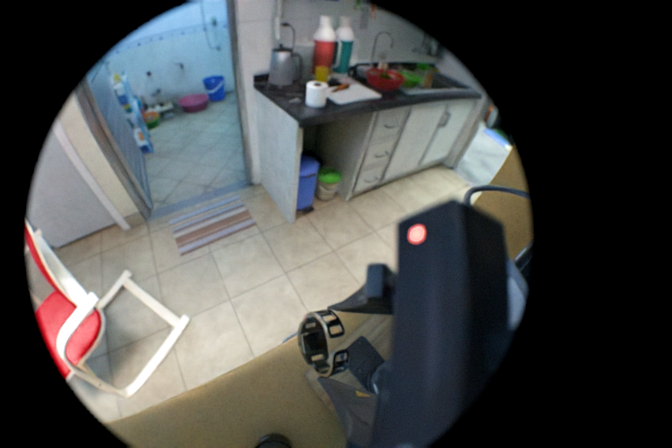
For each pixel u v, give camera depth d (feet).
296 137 3.860
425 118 5.038
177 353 3.933
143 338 4.068
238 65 4.222
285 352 1.522
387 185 6.706
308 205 5.978
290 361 1.487
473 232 0.191
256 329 4.219
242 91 4.668
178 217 5.893
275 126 4.402
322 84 3.589
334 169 5.970
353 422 0.397
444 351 0.167
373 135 4.638
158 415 1.265
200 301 4.542
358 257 5.174
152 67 8.756
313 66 4.476
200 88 10.458
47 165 3.748
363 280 4.824
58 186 4.198
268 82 4.327
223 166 7.245
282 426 1.256
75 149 3.738
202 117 9.446
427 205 6.215
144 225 5.758
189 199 6.328
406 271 0.234
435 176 7.047
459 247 0.182
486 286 0.179
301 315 4.378
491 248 0.196
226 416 1.285
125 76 6.281
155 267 5.008
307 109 3.691
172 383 3.626
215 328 4.223
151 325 4.225
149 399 3.446
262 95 4.365
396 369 0.208
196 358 3.893
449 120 5.581
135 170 5.602
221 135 8.447
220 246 5.358
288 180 4.843
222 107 10.036
